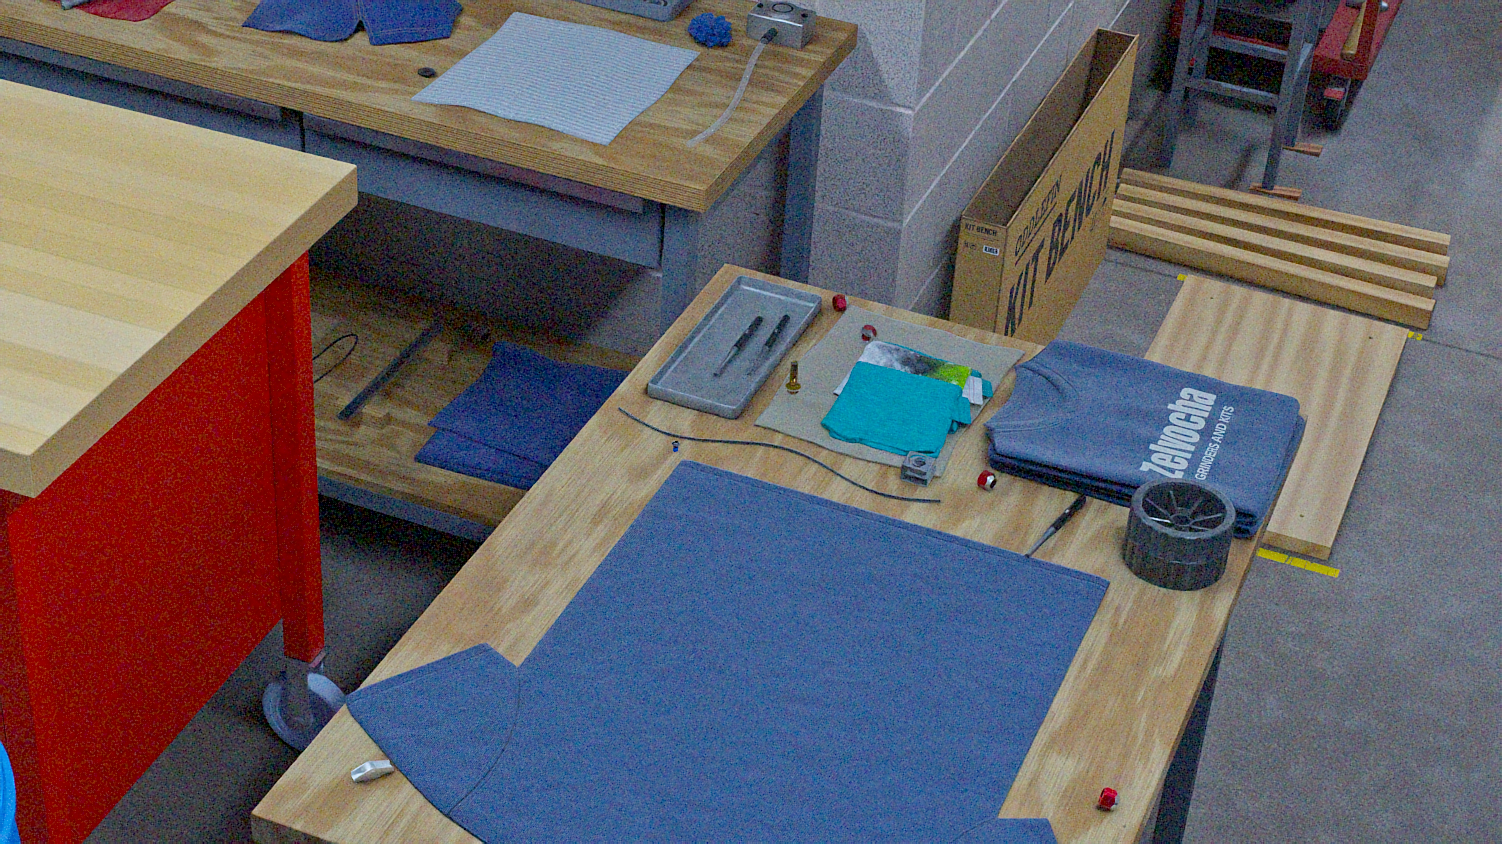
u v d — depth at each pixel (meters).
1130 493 2.934
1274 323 4.889
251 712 3.791
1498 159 5.611
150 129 3.262
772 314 3.263
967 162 4.319
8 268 2.950
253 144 3.245
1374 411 4.644
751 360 3.167
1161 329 4.843
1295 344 4.828
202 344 2.940
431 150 3.529
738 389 3.109
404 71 3.614
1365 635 4.121
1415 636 4.126
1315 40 5.439
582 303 4.333
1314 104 5.786
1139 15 5.480
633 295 4.283
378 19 3.692
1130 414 3.054
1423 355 4.878
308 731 3.703
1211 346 4.802
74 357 2.800
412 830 2.425
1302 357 4.789
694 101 3.591
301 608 3.560
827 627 2.722
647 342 4.322
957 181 4.286
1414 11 6.273
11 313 2.868
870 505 2.925
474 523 3.893
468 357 4.250
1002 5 4.268
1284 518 4.338
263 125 3.657
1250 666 4.034
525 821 2.439
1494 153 5.635
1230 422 3.054
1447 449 4.603
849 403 3.067
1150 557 2.813
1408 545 4.341
